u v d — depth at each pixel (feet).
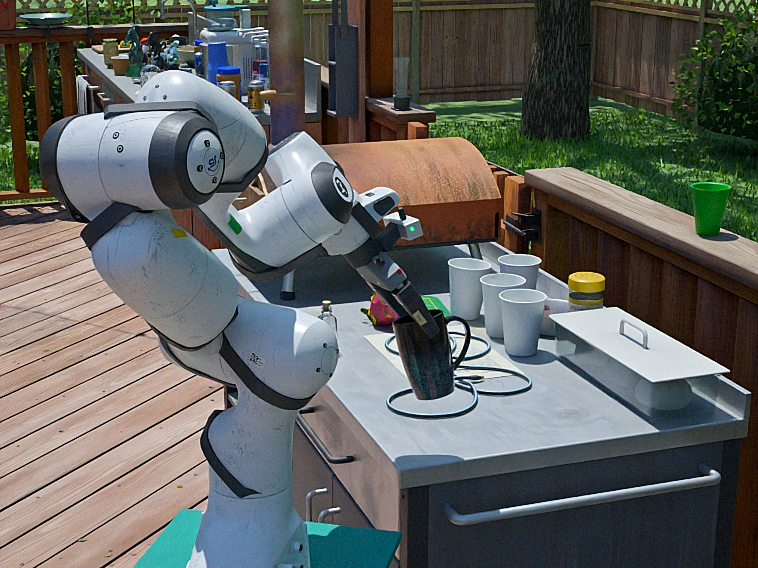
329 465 7.897
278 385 5.246
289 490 5.612
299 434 8.530
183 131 4.506
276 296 9.273
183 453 13.717
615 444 6.857
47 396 15.289
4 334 17.463
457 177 9.519
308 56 47.194
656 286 10.007
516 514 6.573
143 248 4.649
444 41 48.738
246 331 5.279
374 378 7.689
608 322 7.874
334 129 17.317
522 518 6.823
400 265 10.056
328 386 7.575
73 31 24.011
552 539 6.922
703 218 9.167
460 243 9.490
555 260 11.475
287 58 9.311
